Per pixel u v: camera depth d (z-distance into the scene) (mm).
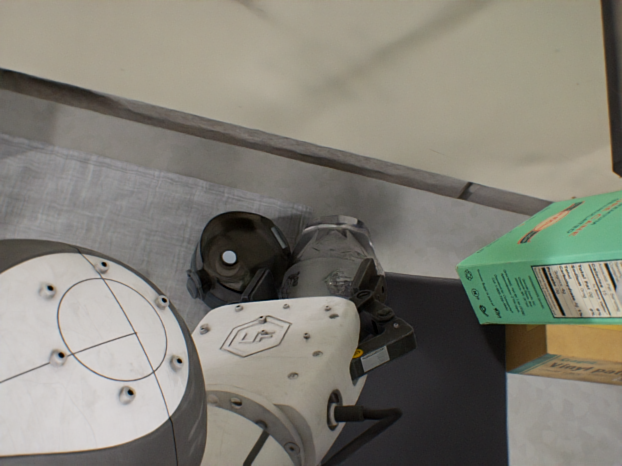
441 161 614
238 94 574
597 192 620
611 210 422
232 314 493
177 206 656
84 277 250
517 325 652
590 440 657
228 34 512
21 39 554
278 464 375
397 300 662
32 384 222
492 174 620
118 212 645
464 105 542
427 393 641
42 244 262
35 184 639
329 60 520
